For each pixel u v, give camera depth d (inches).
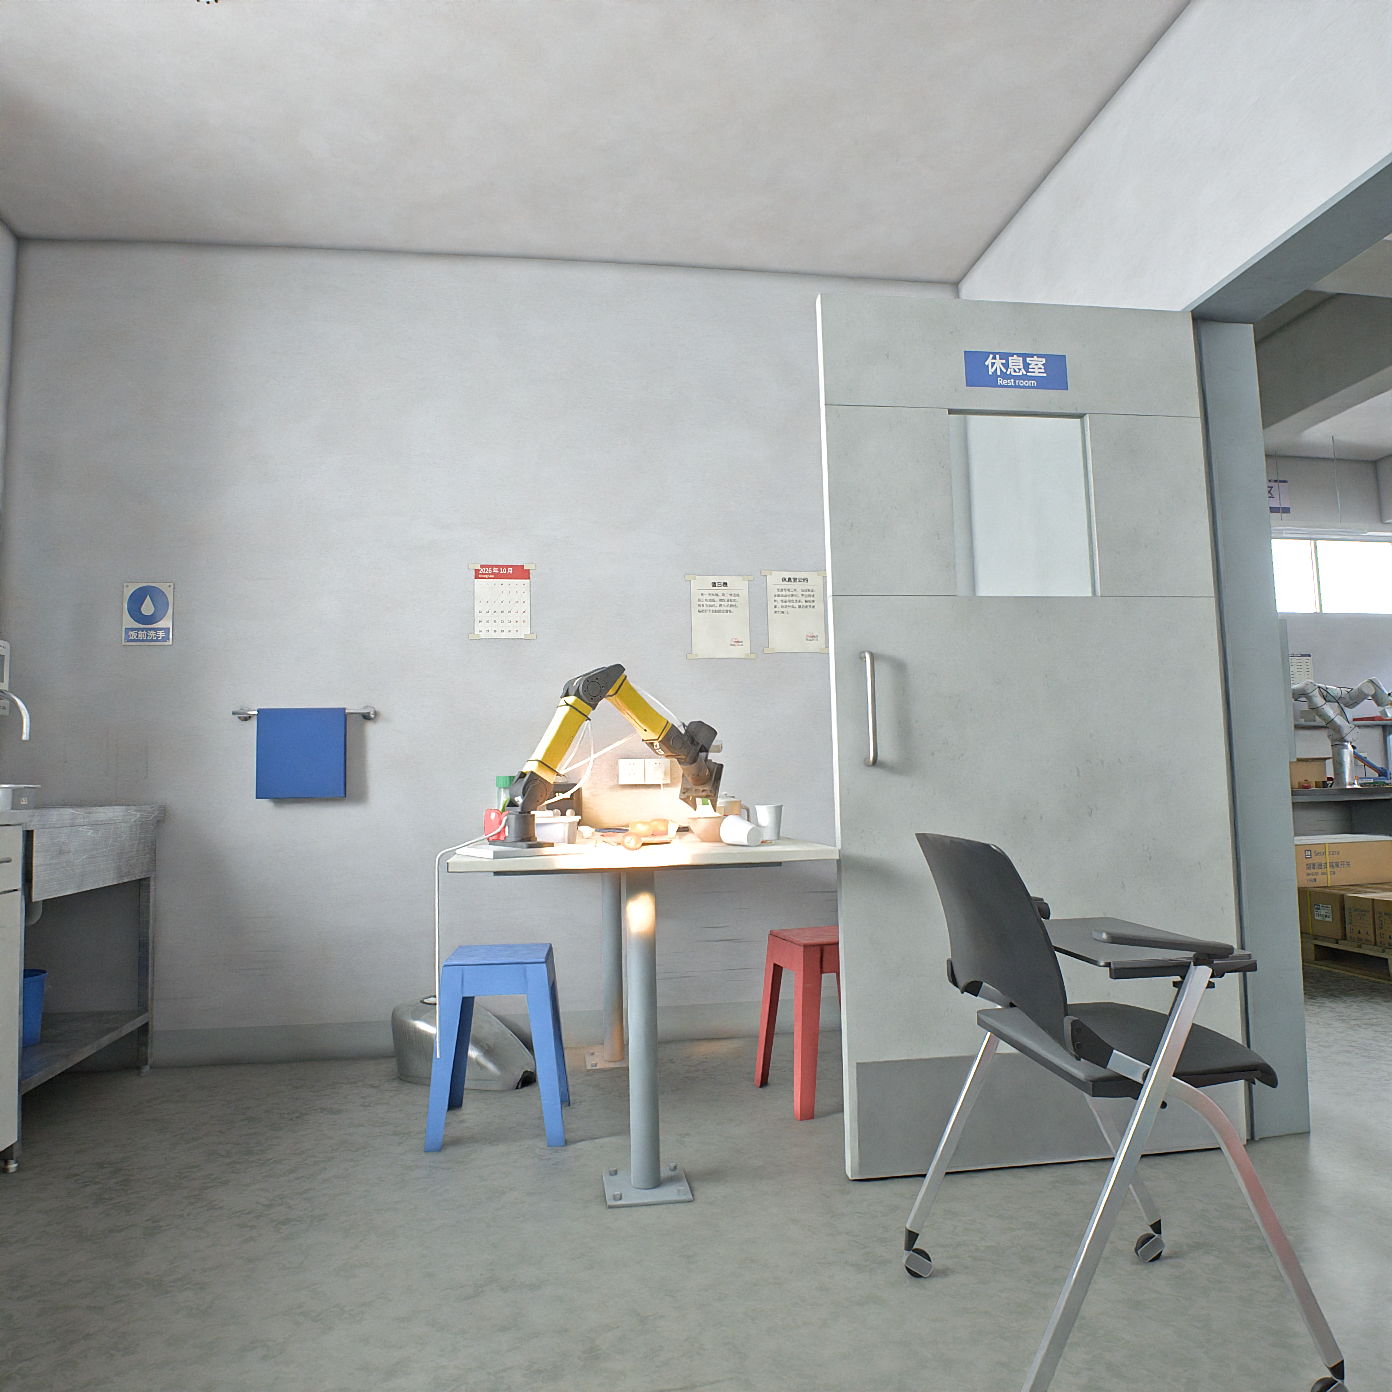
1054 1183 80.58
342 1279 66.97
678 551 136.53
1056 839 86.81
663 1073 115.54
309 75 99.61
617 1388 54.10
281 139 109.56
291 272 131.77
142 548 125.67
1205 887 88.09
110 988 120.41
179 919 122.40
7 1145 82.42
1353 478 287.68
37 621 122.90
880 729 85.80
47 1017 114.59
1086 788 87.57
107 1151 91.62
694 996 131.40
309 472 129.80
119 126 105.92
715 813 97.52
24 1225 75.25
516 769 130.50
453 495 132.46
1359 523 264.46
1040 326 91.11
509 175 117.89
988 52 98.71
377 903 126.27
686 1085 110.66
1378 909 155.37
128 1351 57.80
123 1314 62.10
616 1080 113.13
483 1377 55.31
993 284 135.25
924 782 85.85
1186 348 92.75
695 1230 73.95
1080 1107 84.87
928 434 88.79
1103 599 89.38
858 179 120.28
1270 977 90.22
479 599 131.66
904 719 86.14
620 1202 78.62
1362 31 71.99
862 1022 83.34
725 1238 72.49
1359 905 158.95
